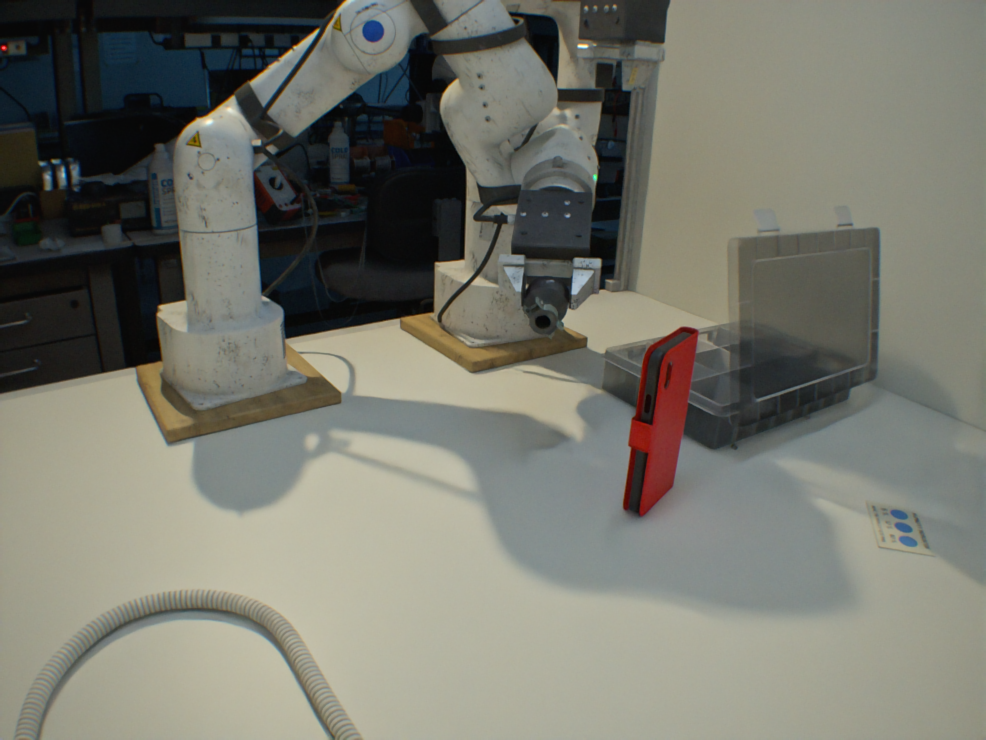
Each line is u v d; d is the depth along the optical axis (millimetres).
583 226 664
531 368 888
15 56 1932
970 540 572
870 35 787
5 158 1732
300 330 3333
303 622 466
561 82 896
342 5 641
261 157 781
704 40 990
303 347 921
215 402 718
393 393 804
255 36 2180
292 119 778
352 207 1838
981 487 656
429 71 2955
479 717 401
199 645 438
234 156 665
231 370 721
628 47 616
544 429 739
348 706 403
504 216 714
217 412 709
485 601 495
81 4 1794
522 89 690
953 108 728
